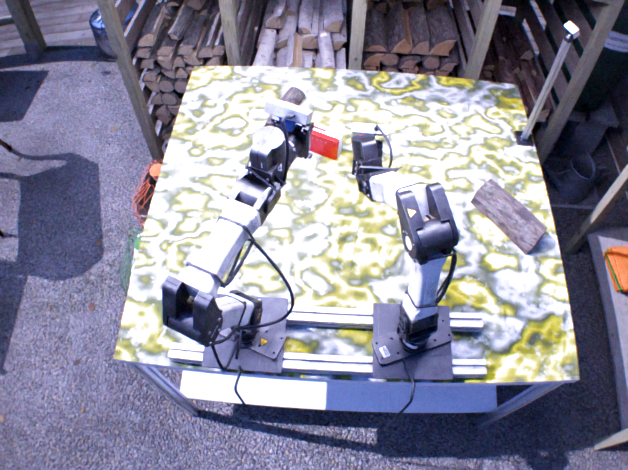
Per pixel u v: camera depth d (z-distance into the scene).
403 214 0.894
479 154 1.564
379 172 1.094
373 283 1.320
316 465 1.848
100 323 2.153
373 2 2.187
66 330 2.127
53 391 1.966
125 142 2.739
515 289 1.309
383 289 1.311
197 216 1.429
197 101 1.683
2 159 2.692
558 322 1.255
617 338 1.886
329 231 1.405
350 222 1.421
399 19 1.965
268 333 1.186
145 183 2.146
